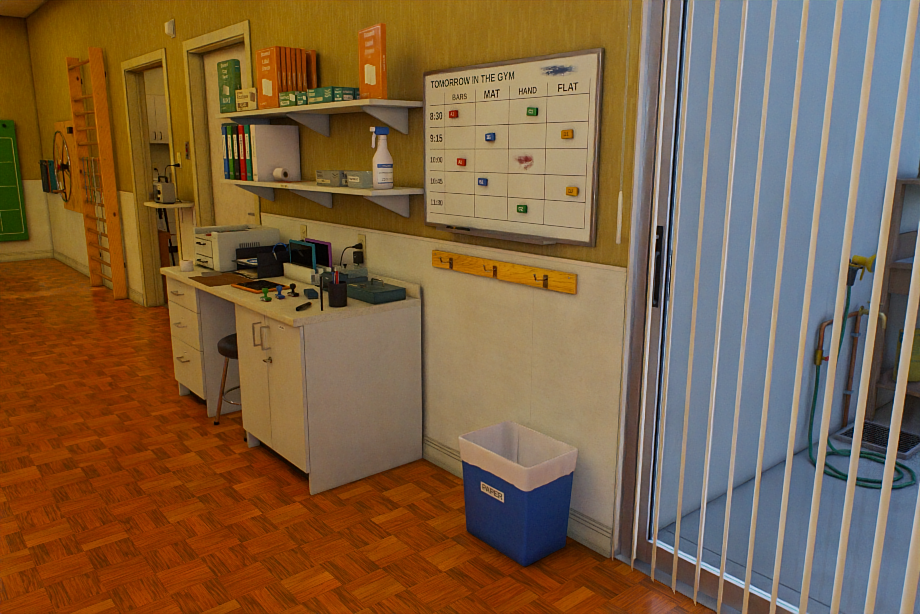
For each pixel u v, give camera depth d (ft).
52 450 11.122
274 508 9.319
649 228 7.337
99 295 23.043
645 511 7.916
